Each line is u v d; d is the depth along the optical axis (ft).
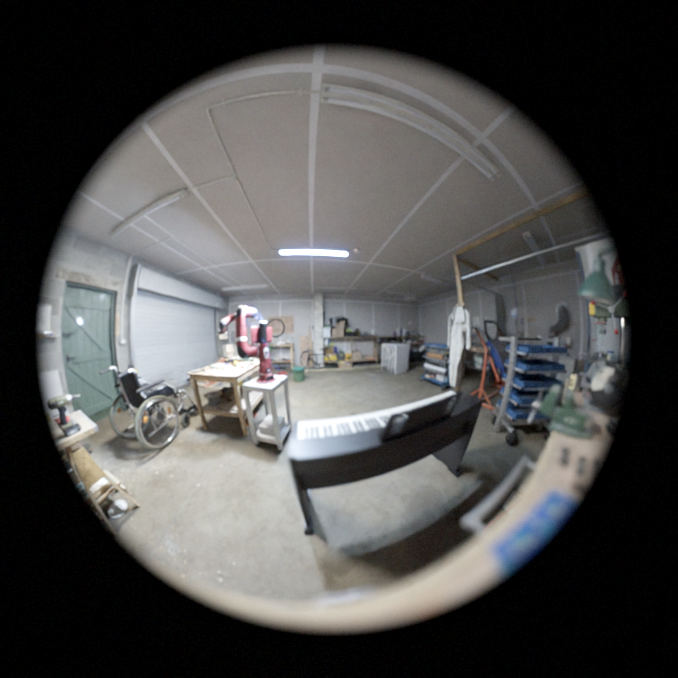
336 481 1.654
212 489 1.746
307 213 4.101
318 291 14.489
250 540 0.925
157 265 4.541
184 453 2.428
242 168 1.890
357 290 14.282
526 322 5.052
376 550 0.901
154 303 4.878
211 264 6.398
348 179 2.695
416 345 17.786
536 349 1.961
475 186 1.780
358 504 1.949
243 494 1.910
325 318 15.822
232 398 5.217
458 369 5.818
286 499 2.026
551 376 1.730
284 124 1.022
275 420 3.537
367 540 1.122
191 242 4.108
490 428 3.142
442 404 1.649
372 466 1.756
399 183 2.610
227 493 1.798
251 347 3.759
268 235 5.121
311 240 5.853
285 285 11.976
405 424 1.580
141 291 3.857
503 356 4.274
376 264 8.311
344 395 8.098
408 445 1.627
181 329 7.284
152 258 3.812
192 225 3.220
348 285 12.719
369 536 1.198
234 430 4.251
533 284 4.156
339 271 9.598
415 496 1.884
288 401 4.597
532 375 2.492
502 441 2.338
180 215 2.520
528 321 4.896
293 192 3.090
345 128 1.219
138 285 3.292
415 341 16.892
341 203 3.666
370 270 9.294
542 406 0.569
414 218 3.972
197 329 9.035
